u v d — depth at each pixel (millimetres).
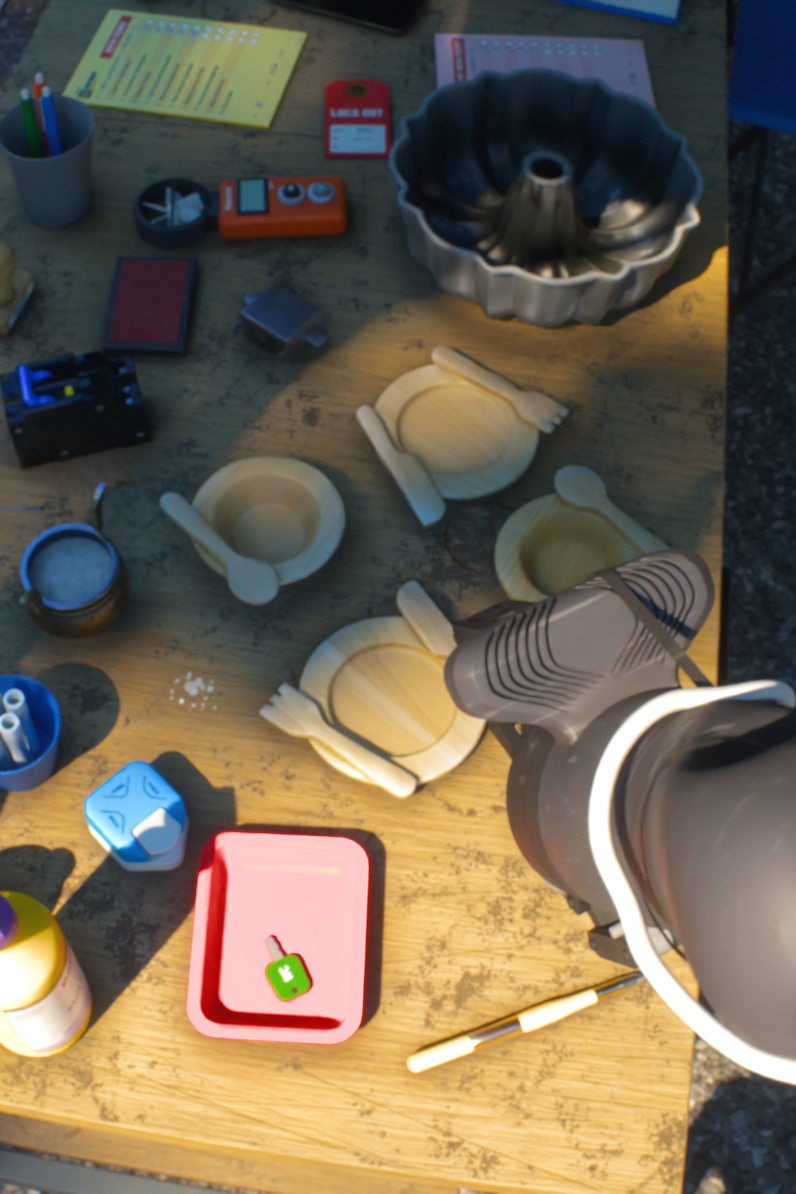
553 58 1499
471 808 1090
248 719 1120
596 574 500
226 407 1263
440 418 1257
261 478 1194
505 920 1048
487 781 1101
